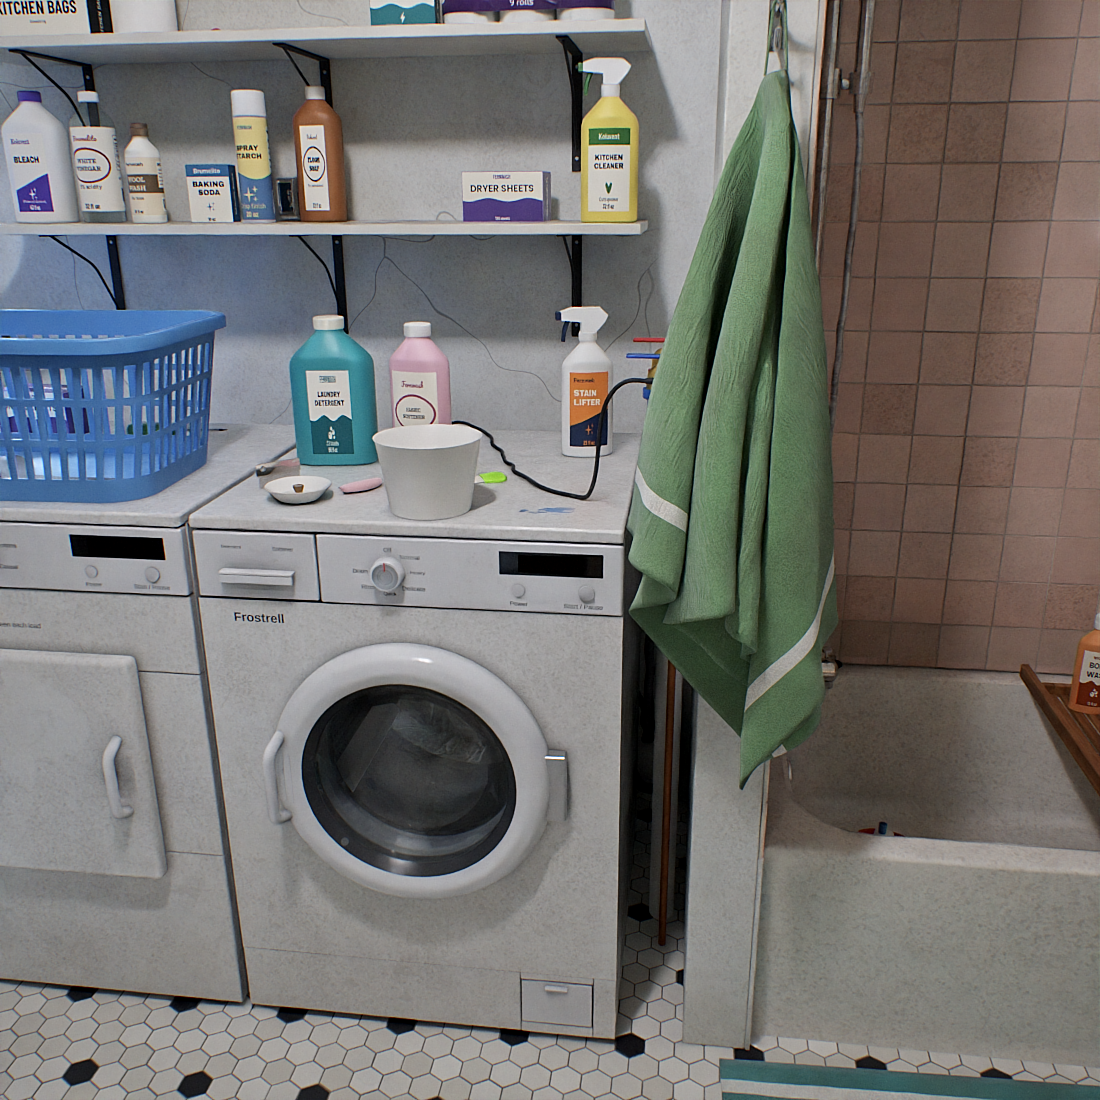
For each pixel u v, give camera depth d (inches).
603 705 64.17
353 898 71.70
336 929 72.80
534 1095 69.15
